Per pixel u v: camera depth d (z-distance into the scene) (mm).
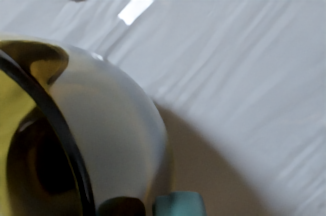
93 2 194
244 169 185
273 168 183
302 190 181
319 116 178
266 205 184
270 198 183
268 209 184
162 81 189
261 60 181
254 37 182
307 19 177
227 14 183
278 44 180
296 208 182
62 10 196
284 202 182
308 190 180
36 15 199
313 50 178
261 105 182
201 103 187
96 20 194
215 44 185
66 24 196
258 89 182
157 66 190
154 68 190
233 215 186
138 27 190
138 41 191
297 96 179
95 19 194
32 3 199
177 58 188
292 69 179
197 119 187
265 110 182
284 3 179
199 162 188
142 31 190
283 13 179
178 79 188
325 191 179
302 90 179
